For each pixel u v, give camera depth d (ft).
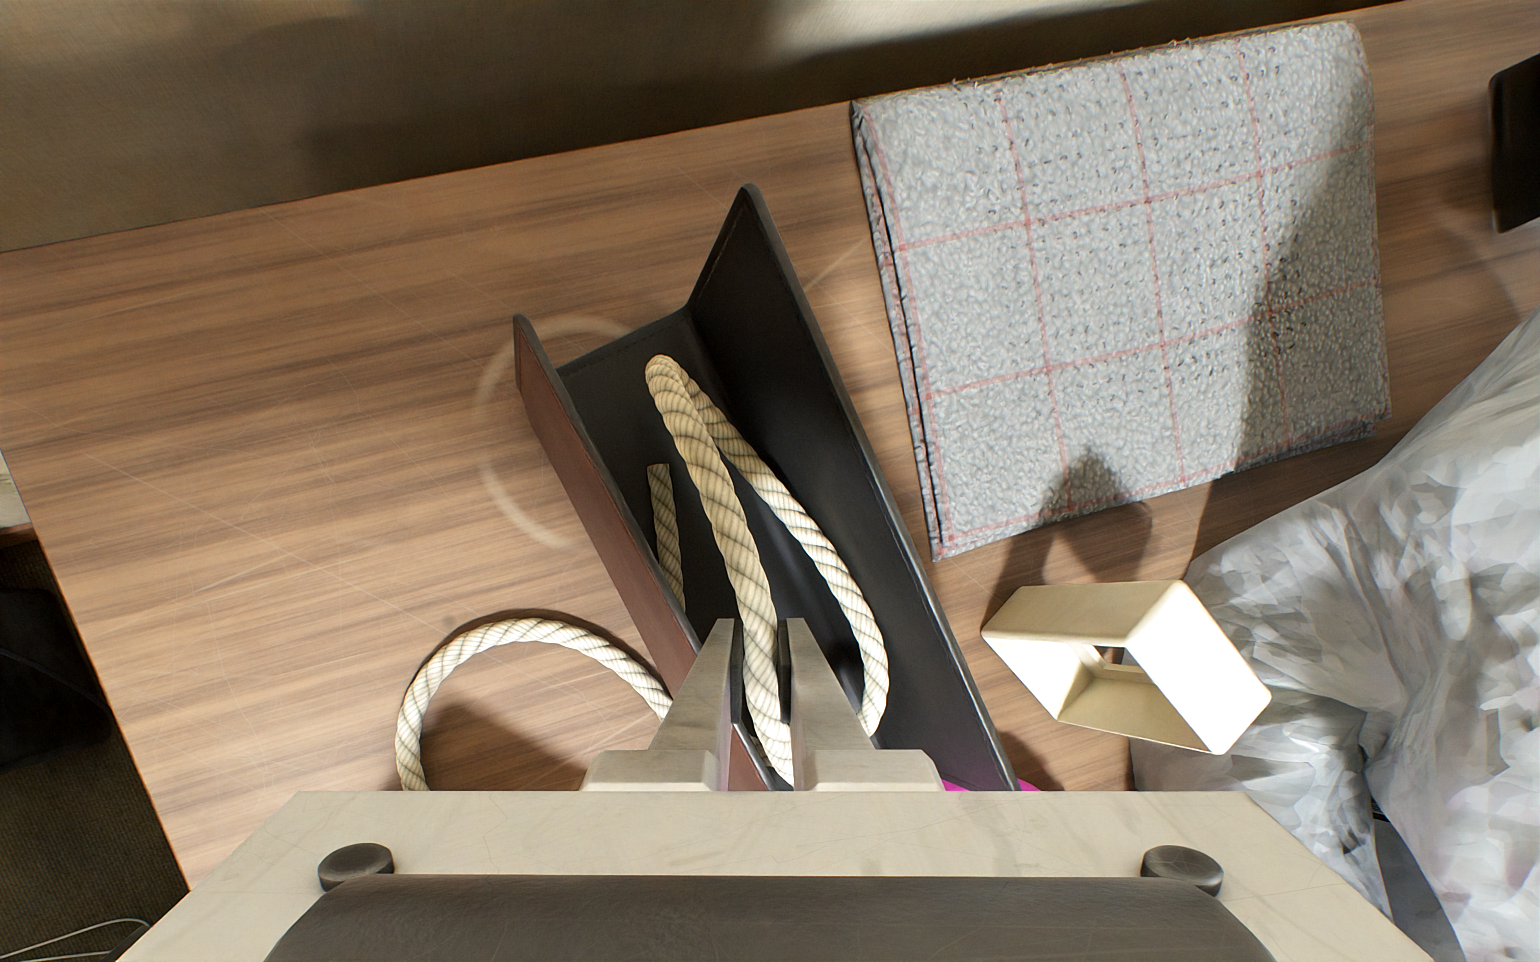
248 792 0.913
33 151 0.986
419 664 0.934
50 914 2.994
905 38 1.261
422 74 1.040
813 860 0.245
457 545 0.925
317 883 0.238
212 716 0.894
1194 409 1.072
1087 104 0.989
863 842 0.253
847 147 0.960
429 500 0.912
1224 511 1.147
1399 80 1.112
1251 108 1.034
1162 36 1.484
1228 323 1.072
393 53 0.989
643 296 0.932
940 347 0.982
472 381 0.904
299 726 0.915
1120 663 1.145
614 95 1.199
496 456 0.921
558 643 0.955
